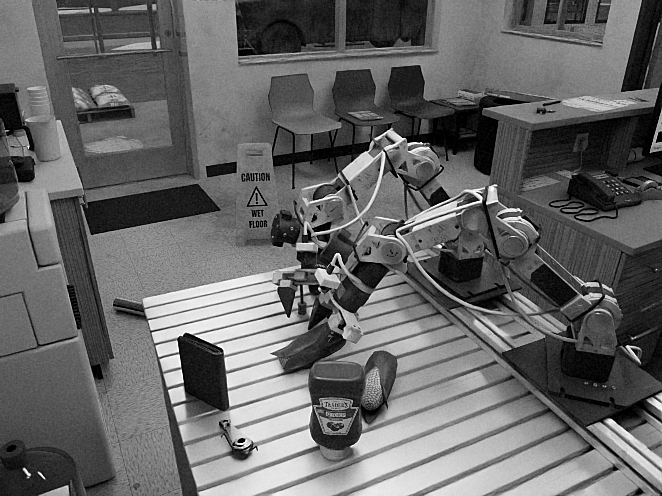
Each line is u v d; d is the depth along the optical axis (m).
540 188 2.255
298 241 1.077
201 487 0.793
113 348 2.465
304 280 1.106
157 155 4.377
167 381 0.994
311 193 4.206
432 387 0.990
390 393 0.975
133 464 1.884
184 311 1.206
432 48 5.130
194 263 3.189
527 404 0.952
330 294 1.008
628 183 2.314
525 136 2.082
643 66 3.986
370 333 1.149
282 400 0.955
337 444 0.818
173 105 4.271
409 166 1.056
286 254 3.305
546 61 4.610
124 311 2.702
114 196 4.107
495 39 5.062
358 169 1.058
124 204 3.964
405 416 0.932
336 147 4.989
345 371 0.781
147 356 2.419
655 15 3.814
